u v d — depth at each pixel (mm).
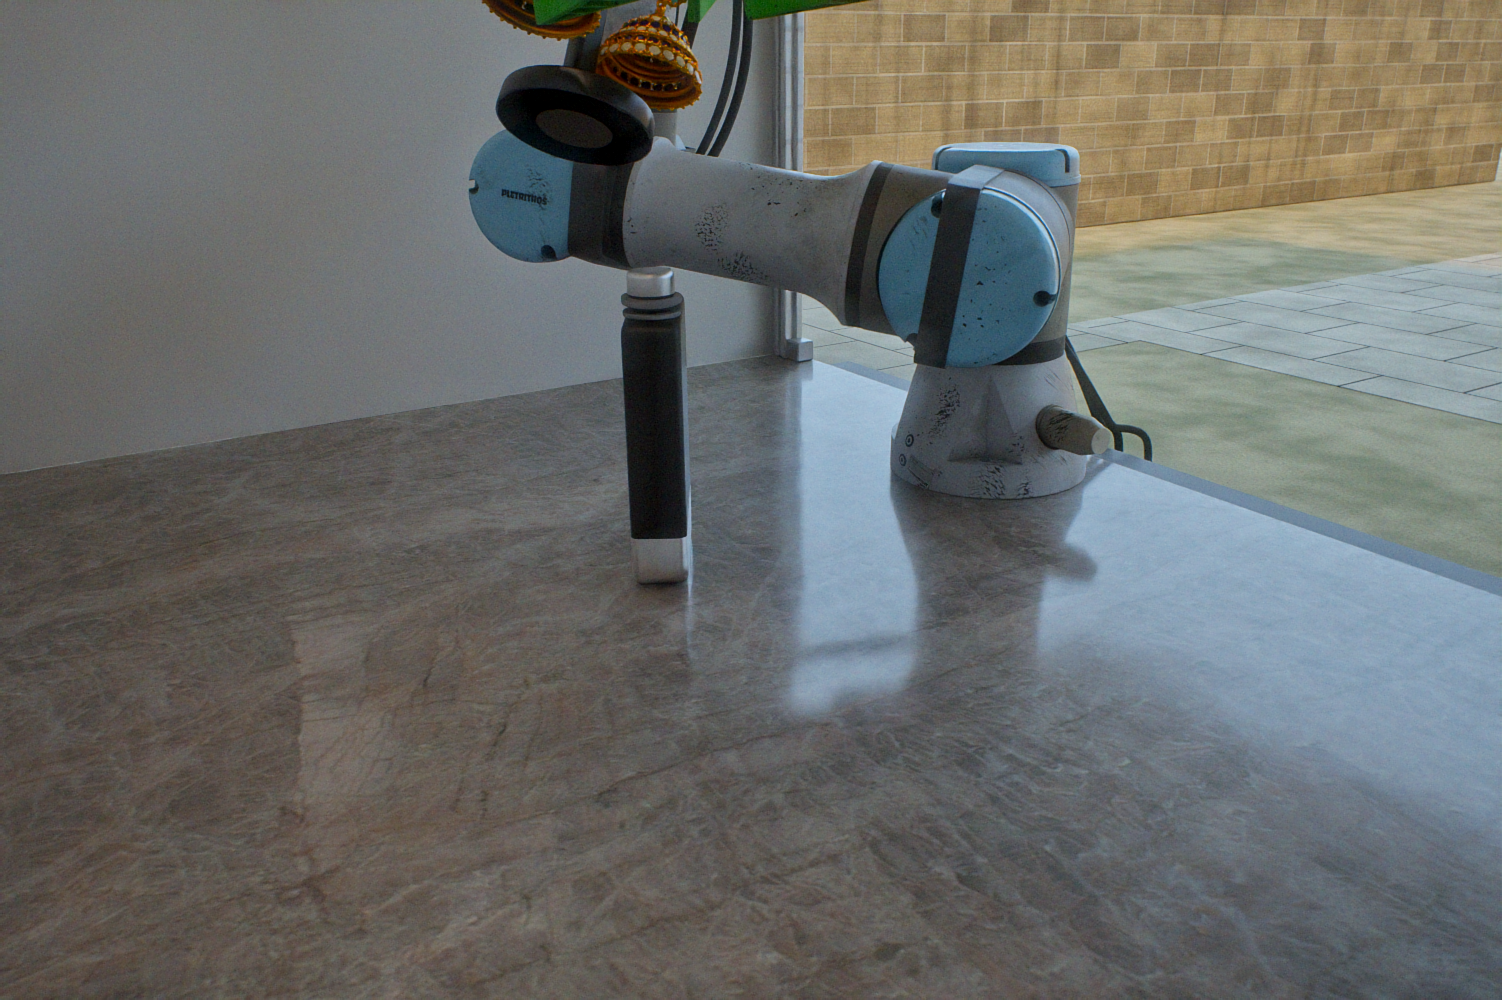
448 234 924
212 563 665
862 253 619
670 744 486
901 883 403
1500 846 419
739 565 656
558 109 374
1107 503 740
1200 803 445
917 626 584
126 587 636
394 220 899
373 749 485
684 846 423
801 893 399
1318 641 565
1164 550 670
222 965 370
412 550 680
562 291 987
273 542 693
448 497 761
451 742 489
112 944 379
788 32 1005
